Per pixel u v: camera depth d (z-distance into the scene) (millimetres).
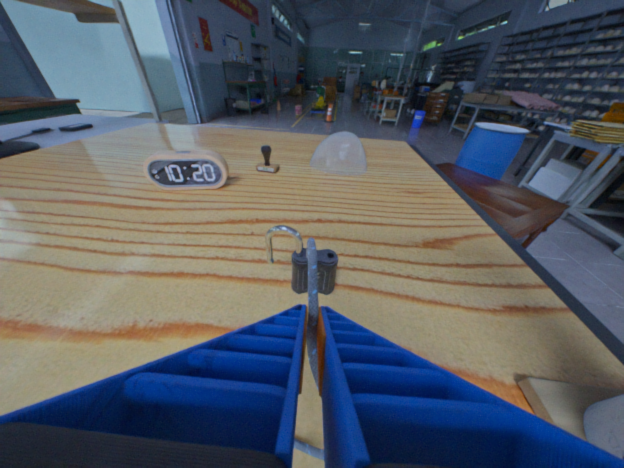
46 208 384
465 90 7860
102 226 348
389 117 6086
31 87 2214
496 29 9177
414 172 623
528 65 6893
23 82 2150
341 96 15121
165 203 417
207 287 259
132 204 408
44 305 229
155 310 231
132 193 444
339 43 18940
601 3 5363
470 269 304
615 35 4633
